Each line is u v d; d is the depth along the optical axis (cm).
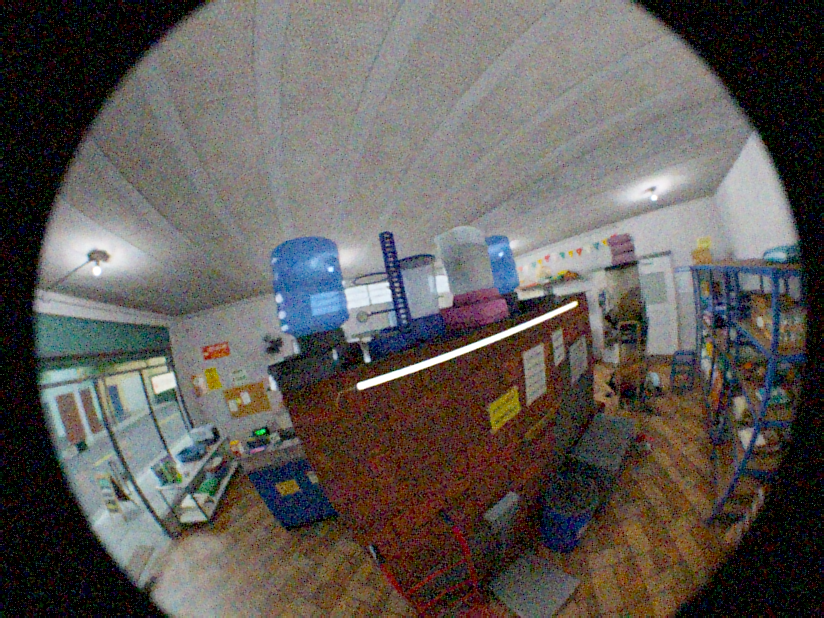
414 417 66.3
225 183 70.9
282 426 275.2
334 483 51.5
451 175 134.6
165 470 87.9
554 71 40.1
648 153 62.6
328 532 133.0
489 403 83.2
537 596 46.6
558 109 64.2
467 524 75.1
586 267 359.9
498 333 87.7
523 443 95.0
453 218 218.7
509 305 102.0
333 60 34.2
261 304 312.0
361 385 58.3
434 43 33.8
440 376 72.0
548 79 45.8
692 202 126.7
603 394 252.5
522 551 89.1
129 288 82.9
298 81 38.0
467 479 75.9
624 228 262.8
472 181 146.3
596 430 129.8
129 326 107.5
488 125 83.8
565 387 119.6
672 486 63.4
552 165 122.9
